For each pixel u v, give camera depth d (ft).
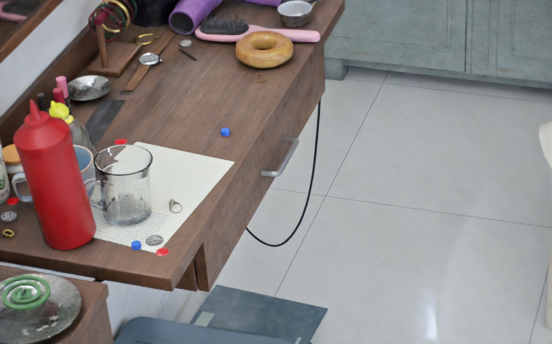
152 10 7.888
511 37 11.497
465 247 10.186
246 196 6.822
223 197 6.418
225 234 6.577
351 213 10.664
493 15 11.438
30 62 7.045
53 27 7.245
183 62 7.567
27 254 6.093
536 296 9.626
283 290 9.882
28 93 6.982
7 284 5.701
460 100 12.061
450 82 12.350
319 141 11.612
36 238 6.193
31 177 5.856
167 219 6.258
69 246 6.075
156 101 7.209
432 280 9.869
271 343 8.446
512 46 11.545
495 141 11.440
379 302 9.691
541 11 11.258
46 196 5.897
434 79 12.415
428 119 11.814
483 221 10.458
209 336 8.541
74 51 7.427
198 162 6.662
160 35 7.873
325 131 11.746
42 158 5.766
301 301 9.759
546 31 11.352
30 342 5.484
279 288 9.905
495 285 9.768
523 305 9.550
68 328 5.619
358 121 11.856
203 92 7.260
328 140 11.617
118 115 7.107
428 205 10.691
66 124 5.847
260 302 9.656
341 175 11.138
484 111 11.873
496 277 9.847
